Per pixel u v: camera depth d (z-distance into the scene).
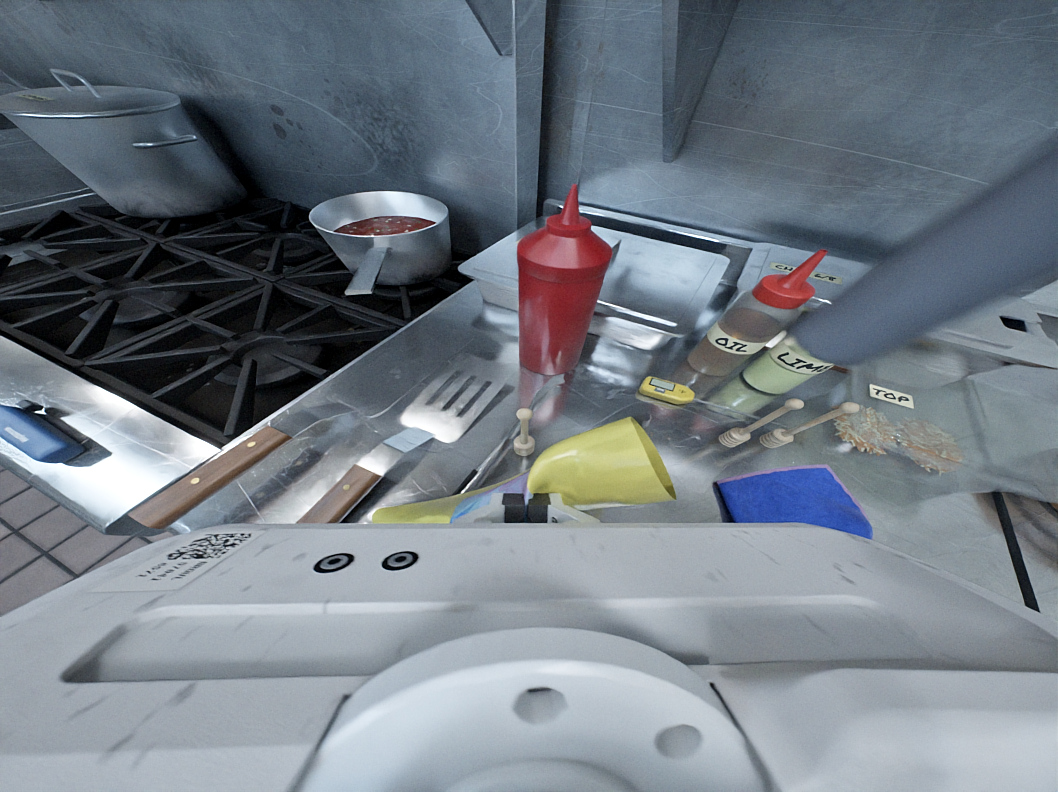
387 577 0.073
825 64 0.347
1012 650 0.053
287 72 0.497
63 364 0.424
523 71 0.391
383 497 0.298
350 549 0.084
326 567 0.075
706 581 0.074
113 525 0.280
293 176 0.688
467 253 0.654
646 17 0.370
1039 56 0.295
